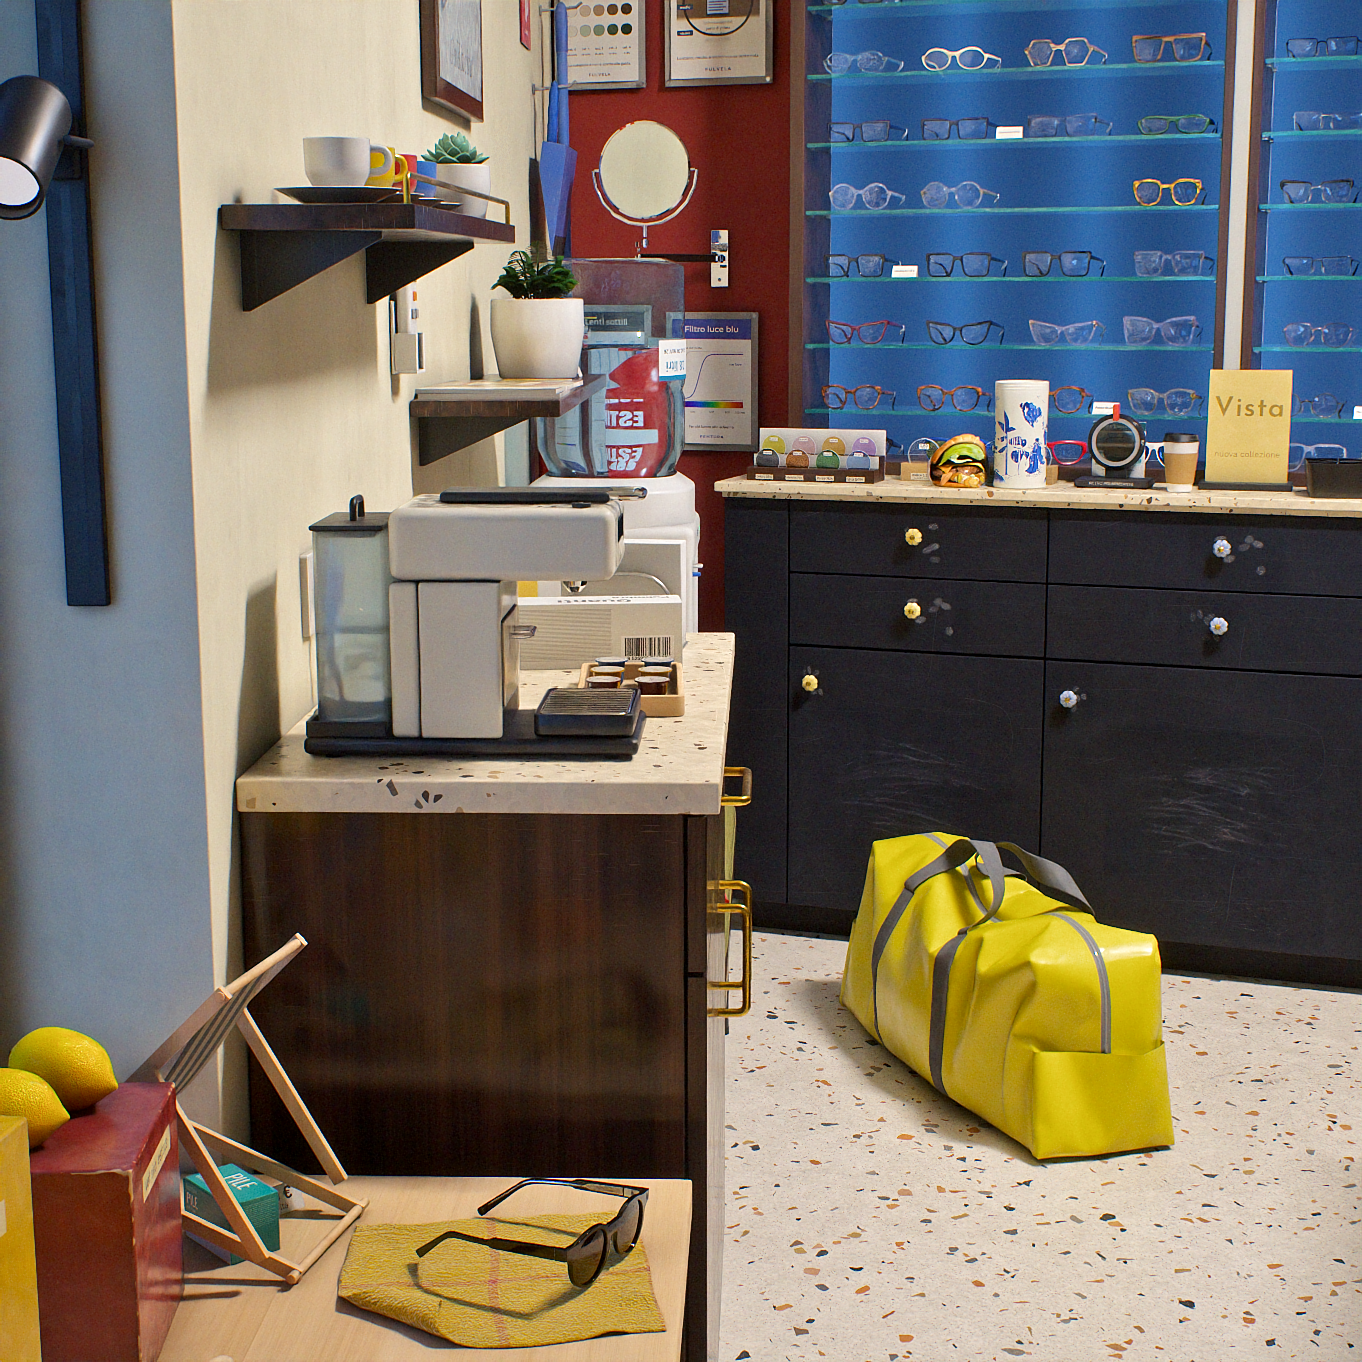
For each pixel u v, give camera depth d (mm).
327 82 2355
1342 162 4221
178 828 1864
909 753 4290
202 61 1835
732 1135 3434
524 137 4251
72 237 1766
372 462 2631
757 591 4342
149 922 1880
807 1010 4020
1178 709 4093
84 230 1765
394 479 2786
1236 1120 3489
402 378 2844
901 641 4257
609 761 2018
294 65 2191
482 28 3623
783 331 4699
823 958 4328
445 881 1968
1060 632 4146
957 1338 2773
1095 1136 3323
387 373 2732
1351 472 3928
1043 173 4419
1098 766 4164
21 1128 1237
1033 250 4452
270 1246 1757
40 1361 1269
